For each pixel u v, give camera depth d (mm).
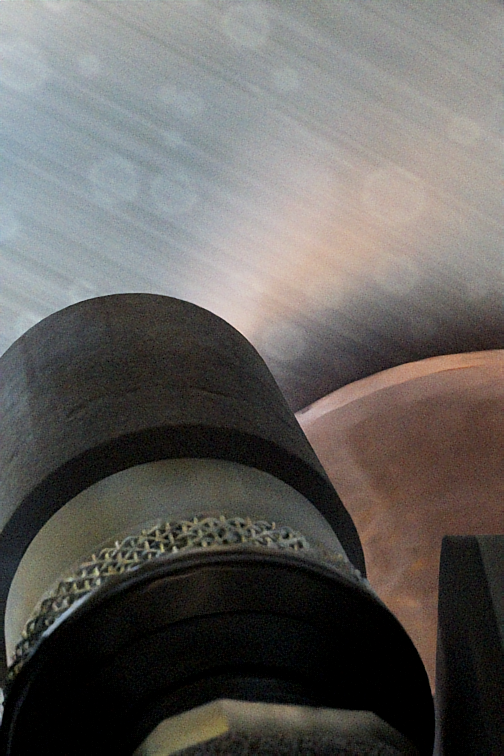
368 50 268
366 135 272
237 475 111
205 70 266
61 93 264
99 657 97
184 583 97
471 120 274
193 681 95
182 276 276
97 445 114
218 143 270
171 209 272
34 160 267
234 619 97
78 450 114
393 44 268
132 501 108
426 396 256
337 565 103
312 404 270
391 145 273
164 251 274
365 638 100
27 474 117
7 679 104
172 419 115
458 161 276
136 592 97
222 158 271
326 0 265
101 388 122
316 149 272
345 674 98
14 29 260
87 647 97
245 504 107
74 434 117
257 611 97
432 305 283
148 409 117
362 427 255
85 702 97
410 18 267
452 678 97
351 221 277
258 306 279
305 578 98
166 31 263
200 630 96
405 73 270
